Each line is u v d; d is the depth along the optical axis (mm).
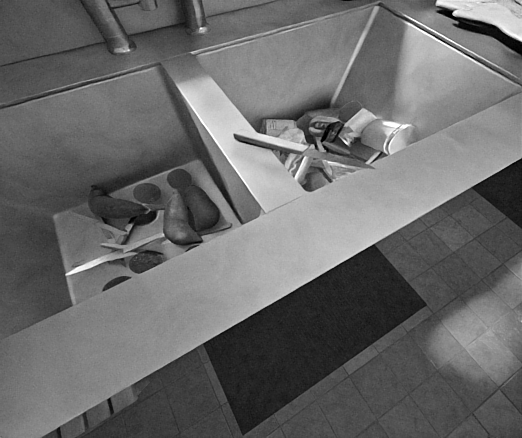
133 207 468
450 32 370
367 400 830
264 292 182
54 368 157
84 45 337
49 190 443
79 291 442
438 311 972
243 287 184
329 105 669
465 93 377
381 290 1002
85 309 175
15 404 148
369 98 545
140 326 170
